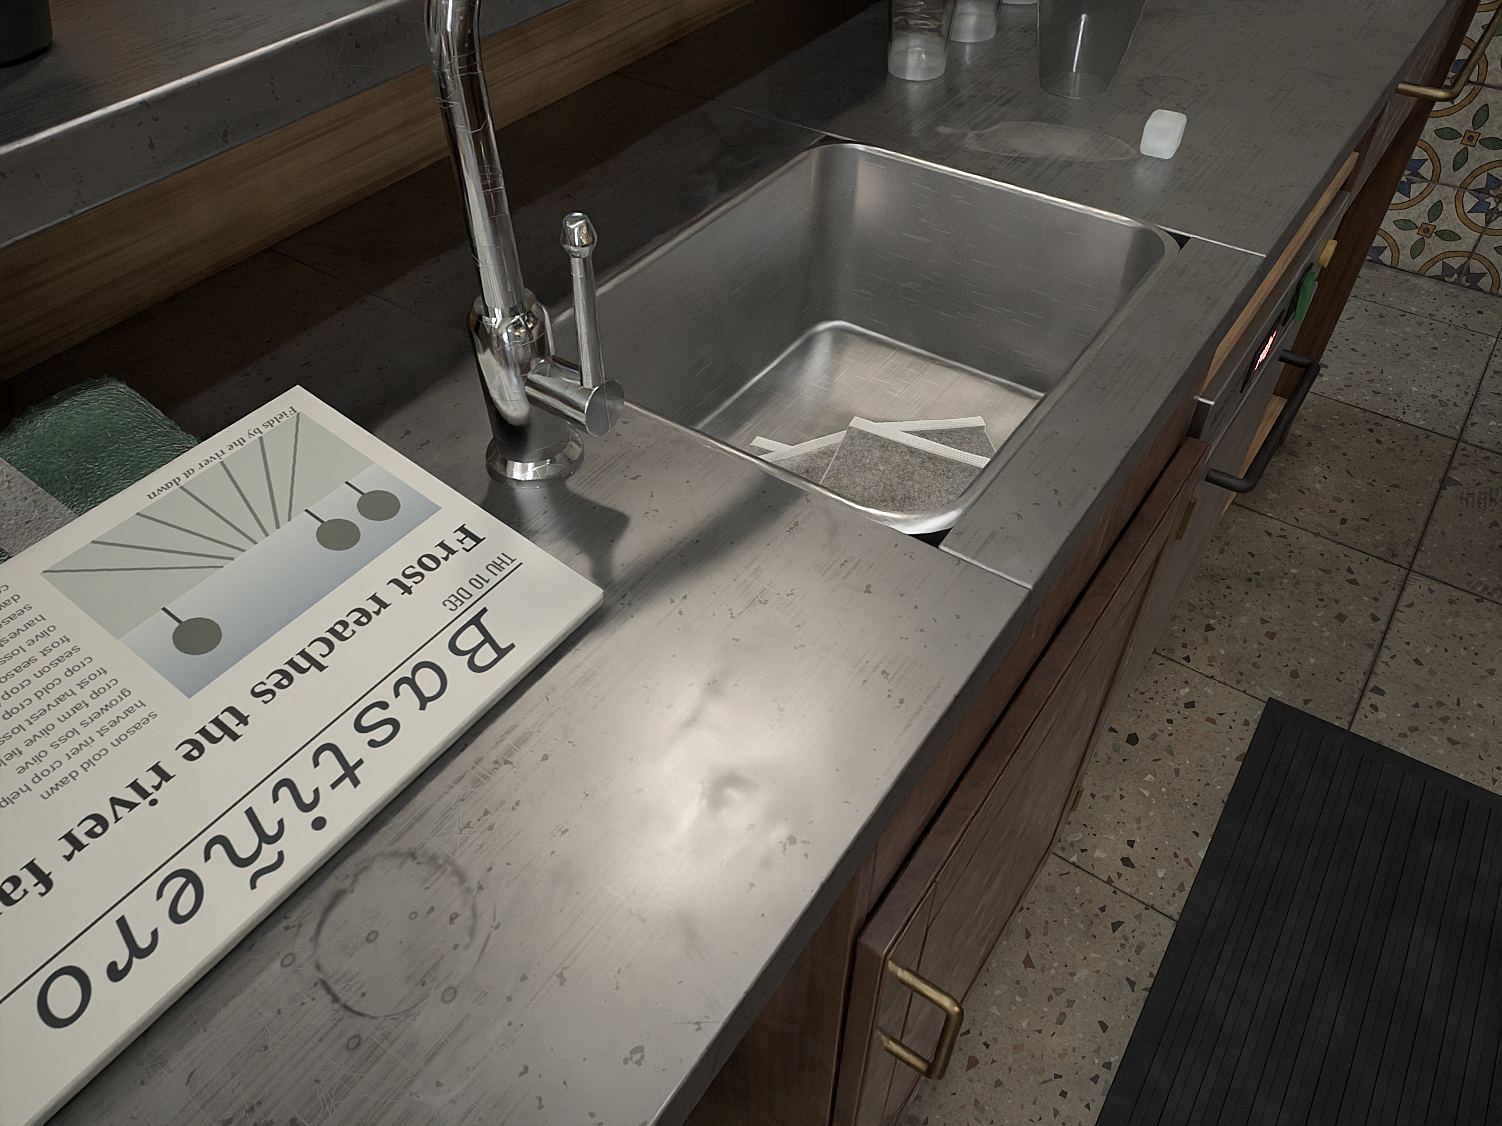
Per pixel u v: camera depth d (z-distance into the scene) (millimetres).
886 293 862
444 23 389
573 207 736
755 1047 781
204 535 461
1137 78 877
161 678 416
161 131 444
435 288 665
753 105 851
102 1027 336
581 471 540
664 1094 331
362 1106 330
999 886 927
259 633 433
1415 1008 1227
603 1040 343
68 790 383
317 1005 352
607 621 468
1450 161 2177
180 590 442
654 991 353
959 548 497
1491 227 2204
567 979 357
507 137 817
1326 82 865
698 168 775
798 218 813
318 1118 328
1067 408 570
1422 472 1881
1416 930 1289
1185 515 910
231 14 497
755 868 384
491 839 394
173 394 591
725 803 403
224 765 396
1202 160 771
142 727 402
